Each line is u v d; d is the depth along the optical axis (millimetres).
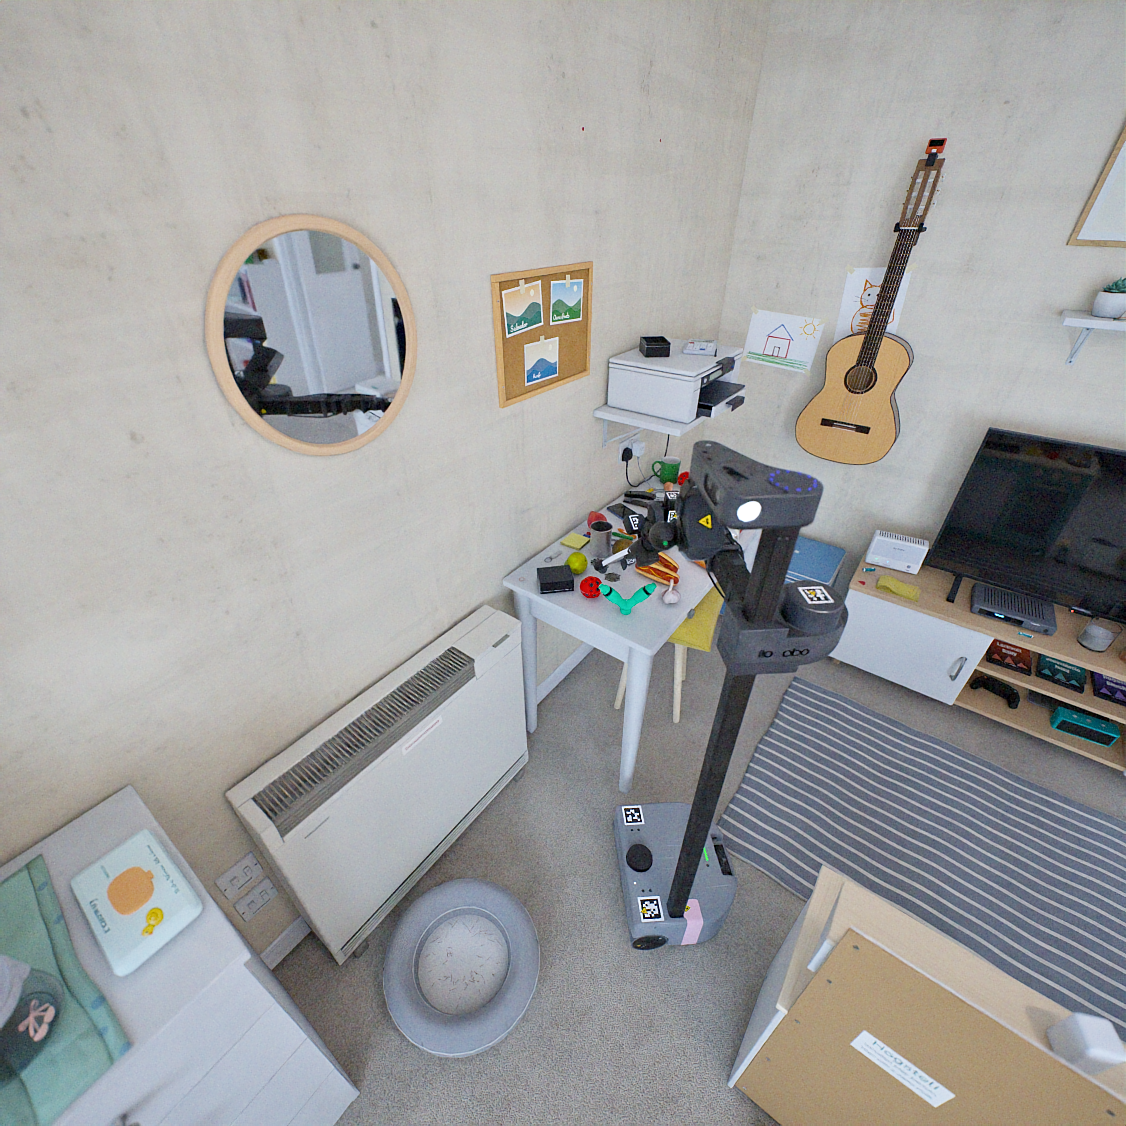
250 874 1248
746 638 797
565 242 1379
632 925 1404
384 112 909
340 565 1161
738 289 2240
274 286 844
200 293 789
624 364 1675
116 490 790
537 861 1660
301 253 857
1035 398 1829
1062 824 1743
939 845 1688
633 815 1616
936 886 1587
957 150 1674
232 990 752
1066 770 1914
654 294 1820
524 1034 1315
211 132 736
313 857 1173
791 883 1593
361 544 1187
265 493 972
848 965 767
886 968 720
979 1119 747
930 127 1686
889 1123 892
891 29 1641
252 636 1050
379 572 1258
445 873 1631
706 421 2598
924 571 2152
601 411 1745
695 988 1390
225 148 754
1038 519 1798
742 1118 1193
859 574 2137
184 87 698
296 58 784
